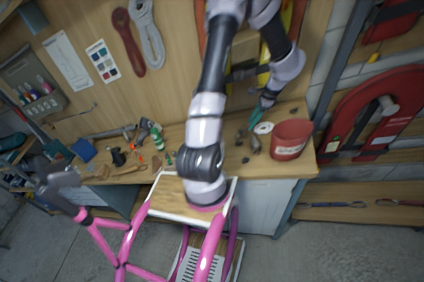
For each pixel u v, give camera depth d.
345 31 0.725
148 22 0.819
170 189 0.810
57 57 1.135
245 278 1.365
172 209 0.748
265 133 0.931
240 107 1.094
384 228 1.192
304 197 1.382
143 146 1.334
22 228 3.055
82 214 0.530
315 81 0.904
